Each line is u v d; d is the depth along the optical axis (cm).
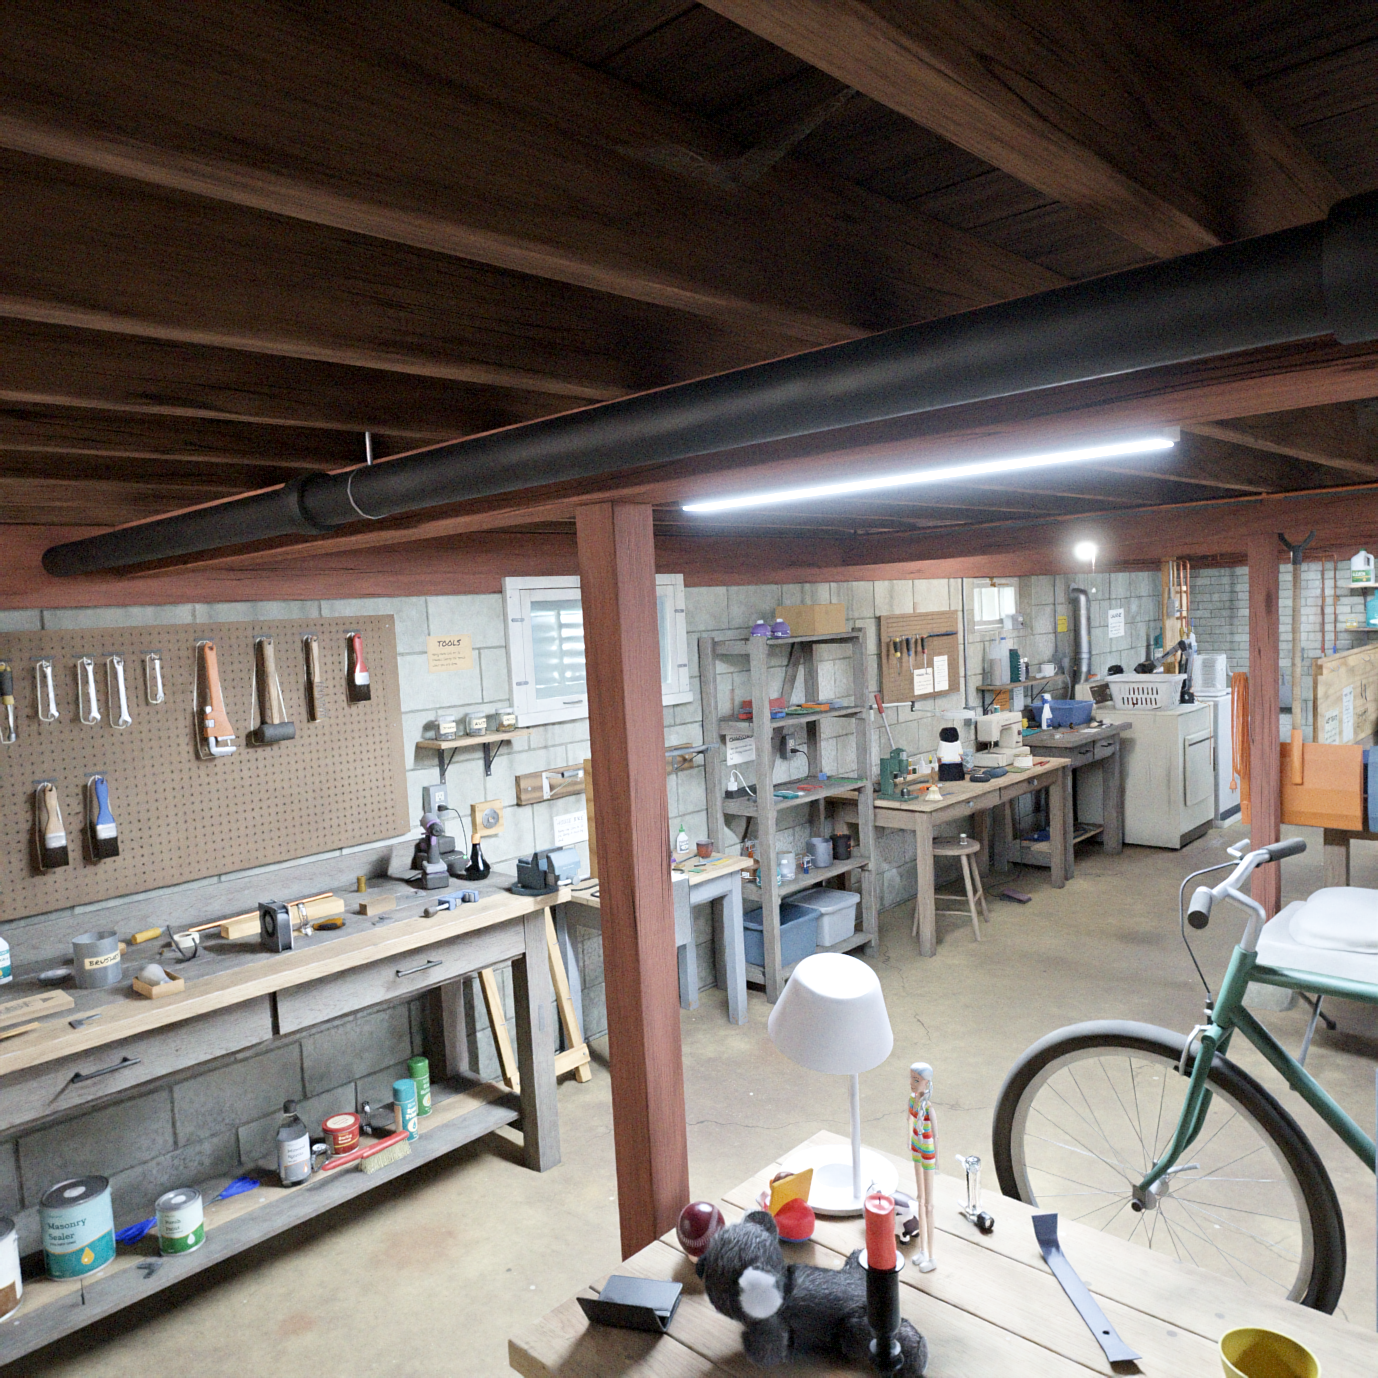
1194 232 98.3
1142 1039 203.2
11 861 282.5
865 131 114.7
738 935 444.5
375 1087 365.4
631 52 96.1
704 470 147.5
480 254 92.7
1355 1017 421.6
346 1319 270.9
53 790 285.7
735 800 479.7
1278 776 434.0
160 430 186.5
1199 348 87.3
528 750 411.8
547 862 321.5
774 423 116.2
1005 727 611.8
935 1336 135.2
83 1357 261.8
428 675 377.9
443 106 86.5
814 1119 362.2
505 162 91.0
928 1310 140.2
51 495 246.3
